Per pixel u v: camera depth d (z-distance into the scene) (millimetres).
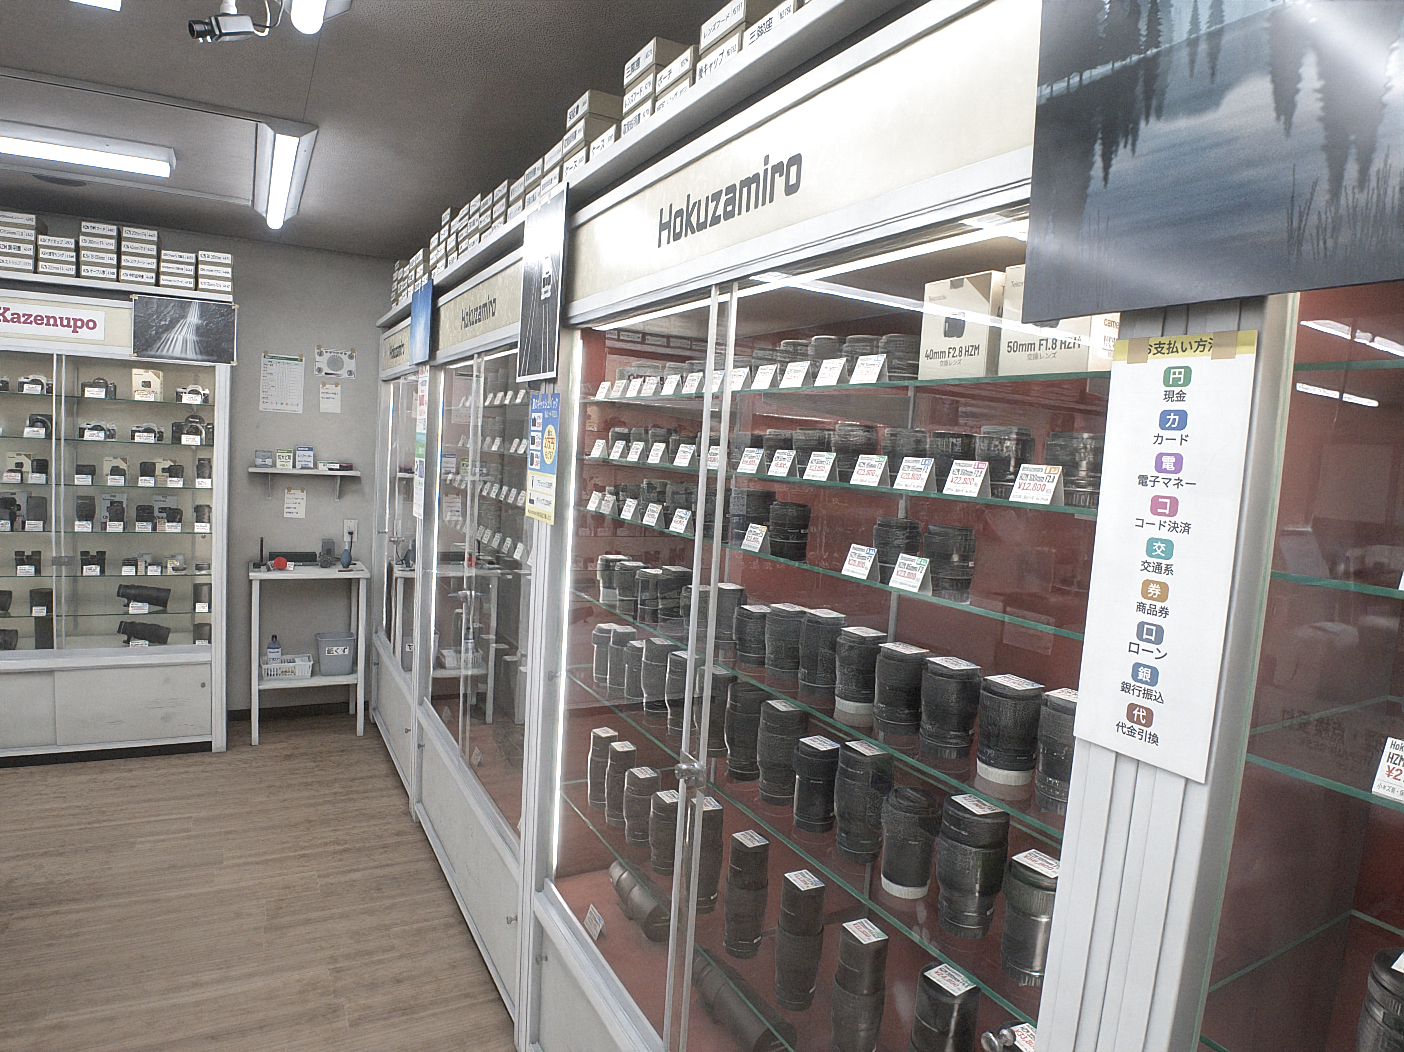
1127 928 655
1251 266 554
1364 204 492
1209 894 621
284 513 4342
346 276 4366
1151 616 641
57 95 2295
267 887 2773
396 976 2367
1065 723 808
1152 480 642
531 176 2095
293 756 3920
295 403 4312
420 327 3213
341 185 3126
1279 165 536
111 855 2871
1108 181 651
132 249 3507
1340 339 709
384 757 4002
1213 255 577
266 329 4208
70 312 3430
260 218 3687
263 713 4386
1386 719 843
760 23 1163
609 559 1848
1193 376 613
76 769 3547
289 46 1964
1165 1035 622
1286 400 598
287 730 4251
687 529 1501
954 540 979
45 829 2999
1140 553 650
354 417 4464
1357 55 492
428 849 3138
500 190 2354
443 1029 2163
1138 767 653
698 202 1327
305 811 3363
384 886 2849
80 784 3405
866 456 1065
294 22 1701
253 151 2762
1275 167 539
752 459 1291
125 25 1864
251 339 4179
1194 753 607
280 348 4250
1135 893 650
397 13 1788
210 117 2454
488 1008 2263
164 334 3604
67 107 2388
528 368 1978
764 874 1352
